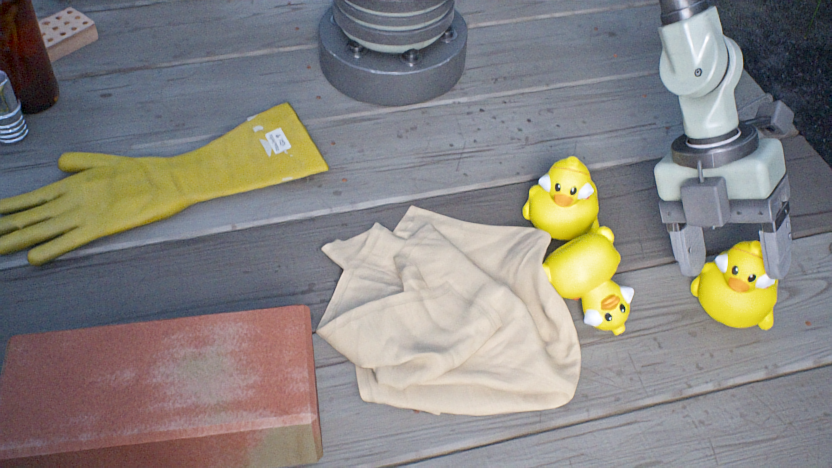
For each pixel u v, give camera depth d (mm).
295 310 703
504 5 1157
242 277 817
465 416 722
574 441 710
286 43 1078
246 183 884
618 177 932
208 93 1005
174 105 988
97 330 682
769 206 695
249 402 642
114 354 667
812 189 929
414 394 719
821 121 2576
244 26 1101
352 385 739
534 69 1060
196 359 666
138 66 1035
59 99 987
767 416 733
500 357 745
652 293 821
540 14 1144
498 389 724
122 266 821
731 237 875
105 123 962
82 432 619
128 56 1048
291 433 644
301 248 845
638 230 878
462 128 978
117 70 1030
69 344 672
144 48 1060
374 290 795
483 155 948
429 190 907
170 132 956
